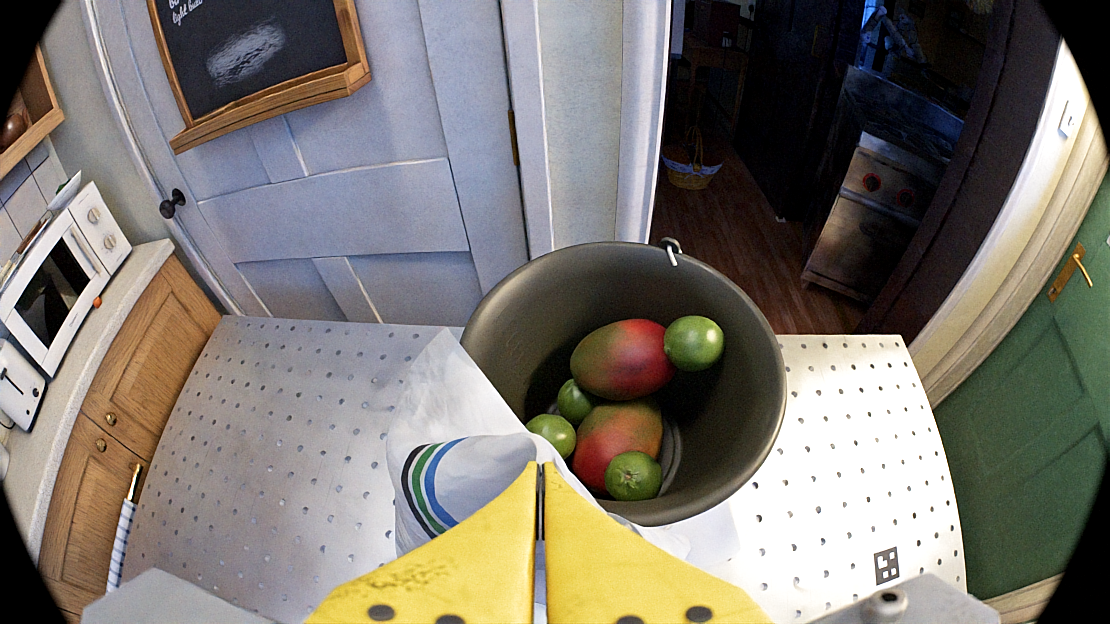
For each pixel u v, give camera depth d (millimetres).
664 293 468
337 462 529
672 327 411
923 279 792
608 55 445
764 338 361
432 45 443
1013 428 595
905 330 876
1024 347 589
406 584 52
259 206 654
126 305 543
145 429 583
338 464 526
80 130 400
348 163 597
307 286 848
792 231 1939
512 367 456
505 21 405
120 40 292
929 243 748
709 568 407
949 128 1048
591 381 459
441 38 436
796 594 358
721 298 413
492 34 433
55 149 401
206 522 430
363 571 418
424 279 808
